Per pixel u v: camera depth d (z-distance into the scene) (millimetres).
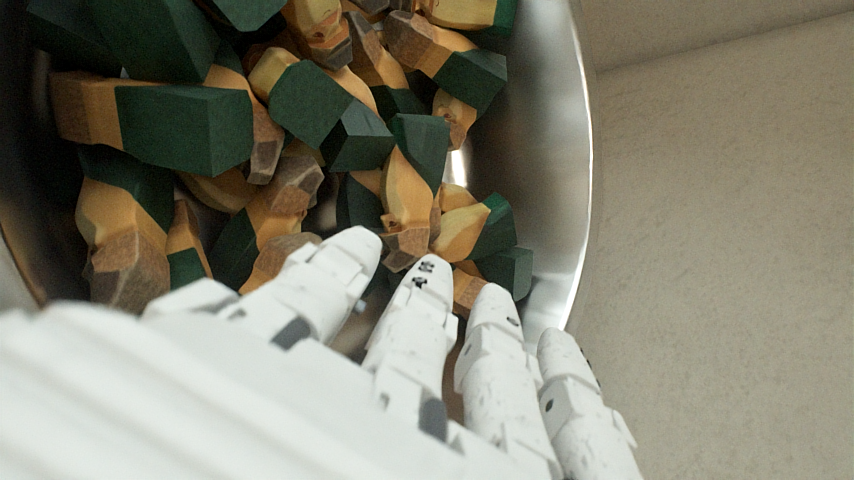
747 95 412
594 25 495
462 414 260
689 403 313
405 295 100
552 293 312
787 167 359
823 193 334
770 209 349
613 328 371
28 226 146
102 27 159
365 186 268
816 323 296
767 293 321
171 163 173
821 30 404
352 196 261
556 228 329
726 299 334
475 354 100
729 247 352
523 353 107
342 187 273
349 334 307
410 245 241
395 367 69
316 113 196
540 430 76
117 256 165
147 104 165
